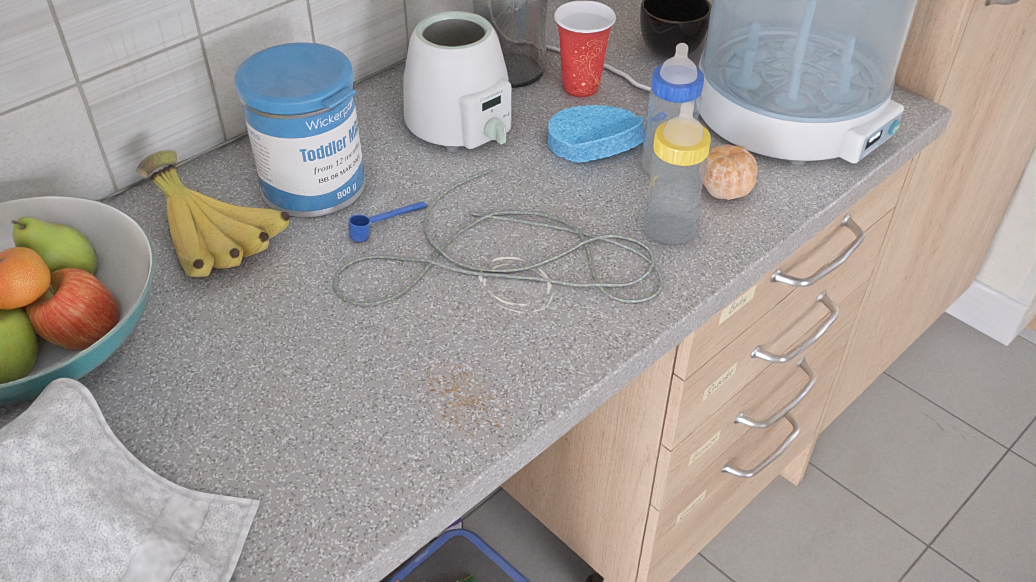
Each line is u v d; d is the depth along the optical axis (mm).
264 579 798
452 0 1388
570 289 1048
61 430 781
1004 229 2106
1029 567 1823
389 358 974
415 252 1089
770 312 1291
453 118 1189
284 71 1067
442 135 1206
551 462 1570
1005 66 1473
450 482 868
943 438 2040
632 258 1084
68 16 1010
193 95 1166
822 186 1180
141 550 763
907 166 1385
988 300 2206
